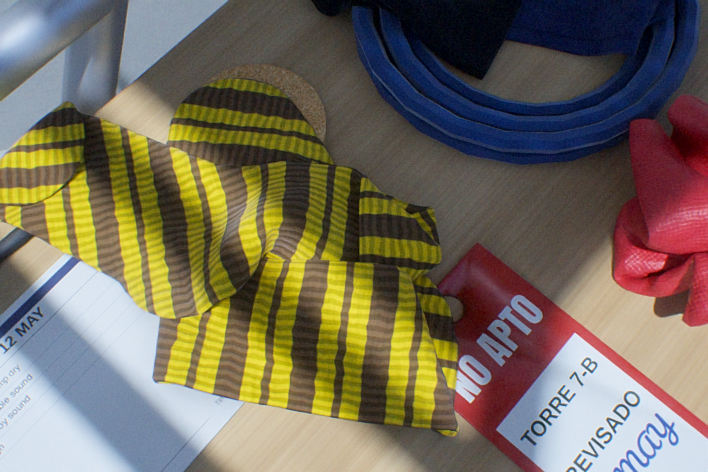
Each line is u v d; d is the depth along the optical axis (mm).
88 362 472
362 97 543
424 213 495
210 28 565
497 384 467
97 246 495
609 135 505
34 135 516
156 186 510
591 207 513
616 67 552
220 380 456
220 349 466
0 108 1296
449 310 480
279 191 483
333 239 472
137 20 1421
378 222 479
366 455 455
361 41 533
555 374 469
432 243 480
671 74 519
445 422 441
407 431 460
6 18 474
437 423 442
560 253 501
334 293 463
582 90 545
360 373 456
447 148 529
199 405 462
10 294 491
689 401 466
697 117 469
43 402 463
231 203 501
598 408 462
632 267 480
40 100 1358
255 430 460
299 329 461
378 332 455
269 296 471
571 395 464
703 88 546
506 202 514
